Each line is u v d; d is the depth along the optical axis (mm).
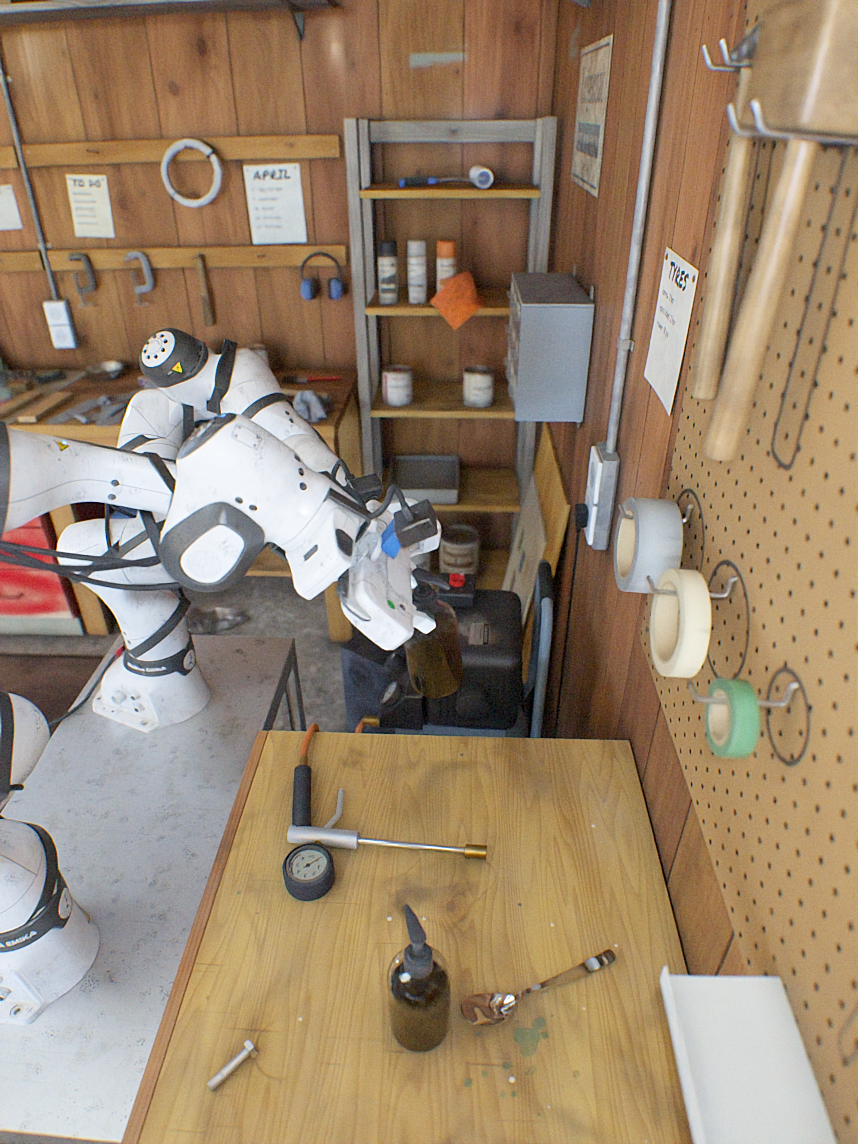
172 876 1052
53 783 1203
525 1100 733
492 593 1602
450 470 3002
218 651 1510
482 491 2893
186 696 1325
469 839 1015
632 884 950
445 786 1098
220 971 853
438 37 2277
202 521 689
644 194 1094
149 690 1280
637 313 1181
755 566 627
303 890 919
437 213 2563
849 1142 440
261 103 2400
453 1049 777
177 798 1177
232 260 2660
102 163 2498
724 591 701
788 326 566
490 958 866
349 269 2680
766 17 460
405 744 1173
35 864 834
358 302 2396
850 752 465
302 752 1135
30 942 848
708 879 796
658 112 1052
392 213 2570
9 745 783
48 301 2759
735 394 539
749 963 613
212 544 697
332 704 2568
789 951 539
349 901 933
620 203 1315
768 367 604
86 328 2841
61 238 2660
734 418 547
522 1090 741
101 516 3052
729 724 542
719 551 717
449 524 3242
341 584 715
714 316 658
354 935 893
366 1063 765
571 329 1584
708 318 663
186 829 1125
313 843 969
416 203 2549
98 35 2306
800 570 542
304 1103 732
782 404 576
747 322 514
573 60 1903
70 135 2472
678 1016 529
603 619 1427
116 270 2715
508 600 1578
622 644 1255
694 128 883
